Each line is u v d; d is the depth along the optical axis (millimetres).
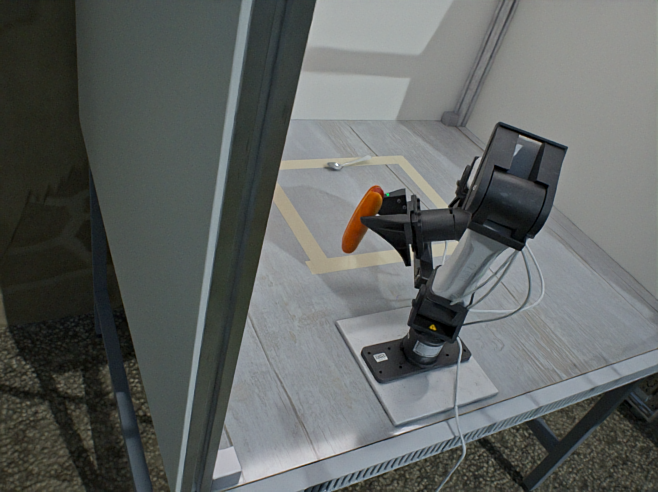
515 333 1069
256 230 419
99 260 1518
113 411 1544
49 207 1469
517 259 1270
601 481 1758
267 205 407
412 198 954
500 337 1050
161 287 586
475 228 691
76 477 1381
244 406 801
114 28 693
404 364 912
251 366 859
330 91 1527
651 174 1266
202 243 421
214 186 378
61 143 1367
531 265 1265
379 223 926
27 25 1159
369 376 888
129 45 611
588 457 1821
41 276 1604
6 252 1499
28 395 1517
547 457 1571
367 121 1645
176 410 585
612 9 1304
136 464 1228
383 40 1489
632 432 1953
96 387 1588
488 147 692
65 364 1620
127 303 844
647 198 1280
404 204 969
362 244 1171
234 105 340
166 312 576
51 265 1595
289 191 1258
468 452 1725
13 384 1531
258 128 369
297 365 882
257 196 397
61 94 1287
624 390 1334
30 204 1437
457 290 808
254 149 379
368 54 1499
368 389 880
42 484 1347
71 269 1637
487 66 1661
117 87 717
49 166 1392
